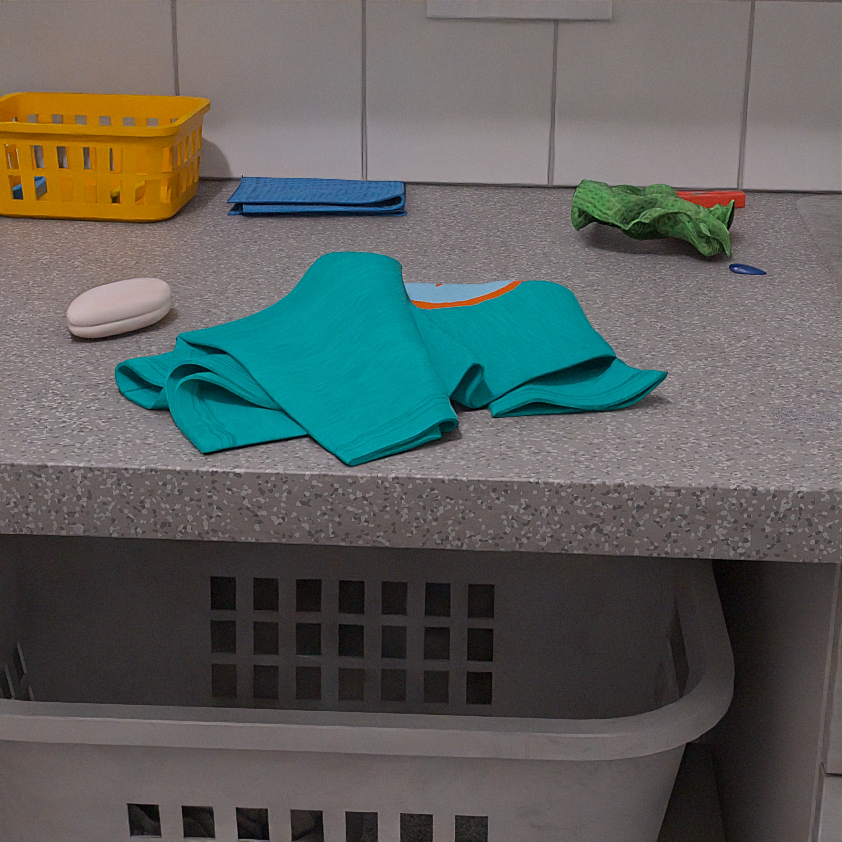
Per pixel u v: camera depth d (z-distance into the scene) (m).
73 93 1.416
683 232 1.232
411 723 1.038
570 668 1.386
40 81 1.441
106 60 1.431
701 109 1.410
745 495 0.863
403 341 0.964
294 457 0.894
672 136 1.420
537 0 1.380
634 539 0.876
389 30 1.406
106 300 1.064
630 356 1.045
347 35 1.410
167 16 1.415
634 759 1.067
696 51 1.394
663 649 1.272
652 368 1.025
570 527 0.876
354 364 0.964
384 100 1.426
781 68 1.394
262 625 1.612
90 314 1.054
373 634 1.395
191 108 1.400
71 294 1.156
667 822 1.383
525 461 0.890
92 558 1.379
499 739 1.030
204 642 1.404
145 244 1.273
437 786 1.072
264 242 1.280
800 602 1.054
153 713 1.047
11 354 1.042
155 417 0.946
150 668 1.408
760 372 1.020
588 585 1.371
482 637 1.524
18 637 1.291
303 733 1.036
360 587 1.591
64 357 1.037
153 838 1.107
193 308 1.129
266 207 1.348
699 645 1.140
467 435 0.924
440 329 1.012
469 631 1.524
